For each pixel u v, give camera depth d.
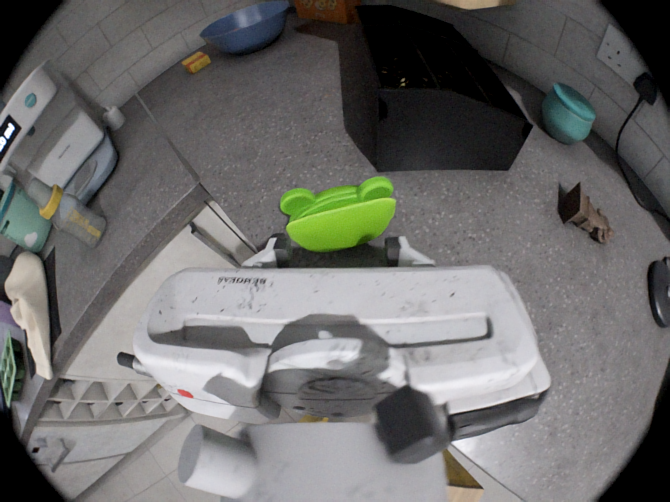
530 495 0.140
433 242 0.273
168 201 0.352
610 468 0.108
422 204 0.293
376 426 0.057
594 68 0.222
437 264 0.264
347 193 0.218
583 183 0.273
